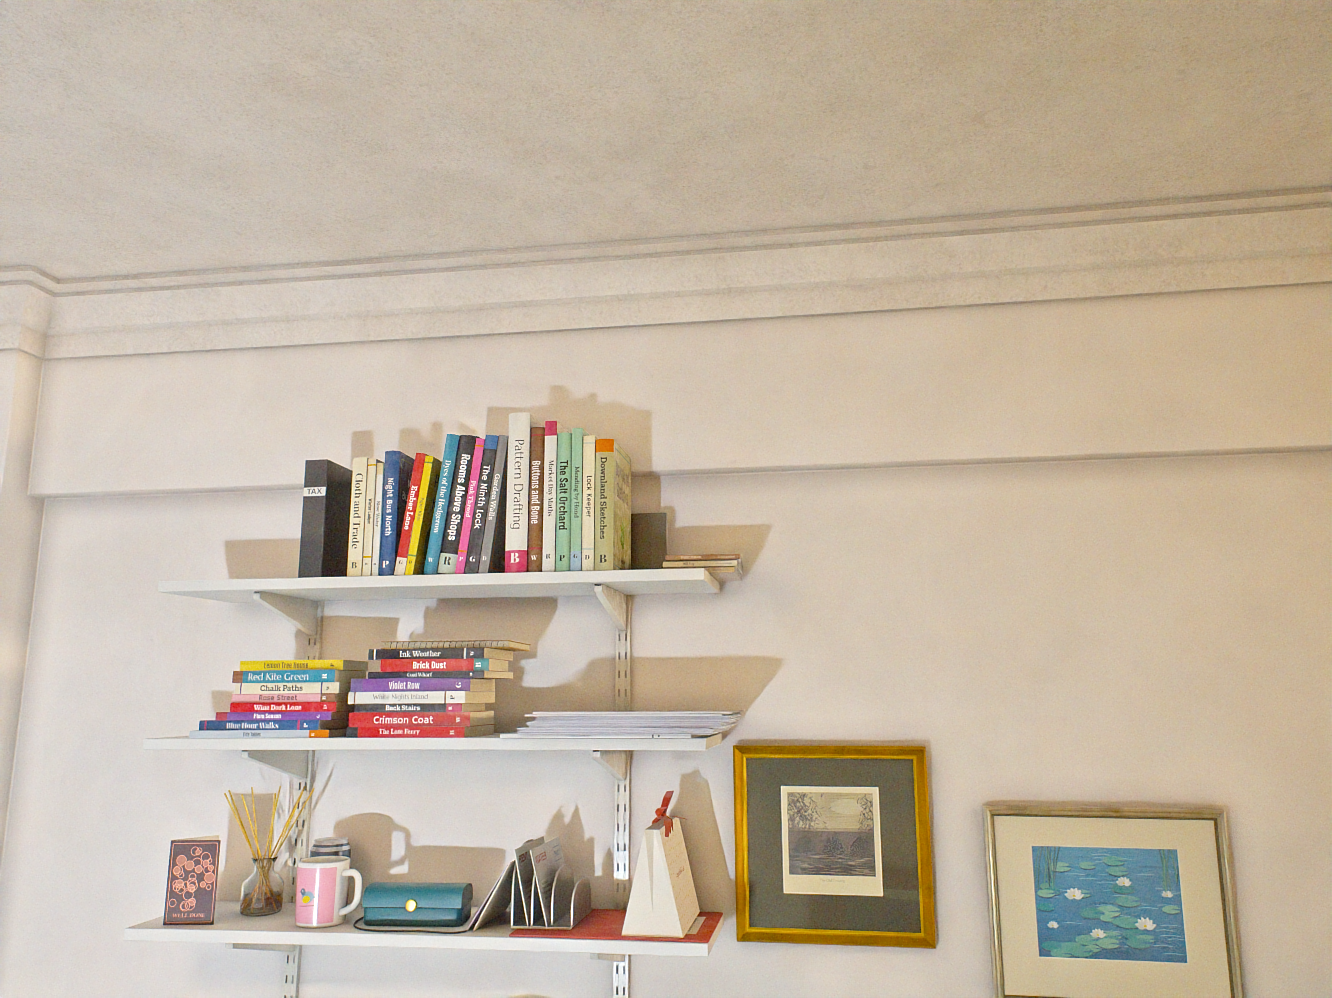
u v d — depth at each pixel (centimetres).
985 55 129.1
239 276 192.9
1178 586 169.7
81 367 204.9
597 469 166.0
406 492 174.4
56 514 204.8
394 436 191.7
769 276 183.1
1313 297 170.6
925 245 177.3
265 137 147.3
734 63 130.3
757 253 180.8
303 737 165.1
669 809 175.8
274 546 196.3
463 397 191.0
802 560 180.1
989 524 176.3
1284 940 158.2
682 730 153.2
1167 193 164.8
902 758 169.2
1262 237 170.7
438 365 193.0
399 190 162.4
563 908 164.5
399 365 194.3
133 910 187.3
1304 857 159.8
